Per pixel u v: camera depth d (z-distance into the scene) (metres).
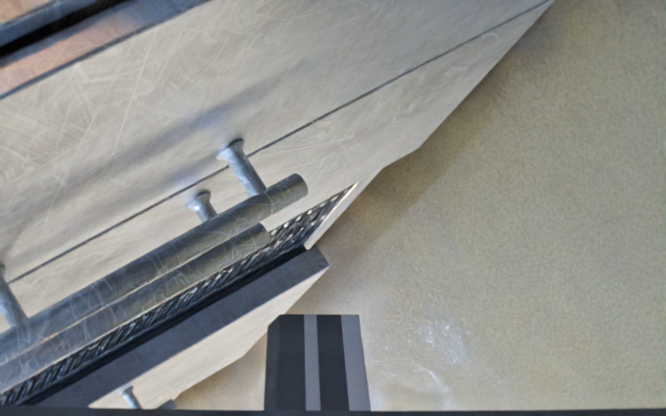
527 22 1.170
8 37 0.605
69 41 0.626
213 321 1.655
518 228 1.678
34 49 0.619
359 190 1.608
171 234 1.092
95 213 0.890
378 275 2.025
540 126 1.550
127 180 0.864
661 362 1.562
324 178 1.271
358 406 0.196
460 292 1.858
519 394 1.853
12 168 0.704
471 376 1.938
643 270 1.514
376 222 1.957
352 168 1.312
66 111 0.676
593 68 1.430
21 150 0.687
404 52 1.001
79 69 0.633
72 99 0.665
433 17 0.956
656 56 1.343
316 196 1.333
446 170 1.749
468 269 1.815
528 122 1.565
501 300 1.783
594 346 1.658
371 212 1.956
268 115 0.931
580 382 1.719
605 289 1.588
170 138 0.836
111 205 0.896
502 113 1.597
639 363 1.598
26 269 0.913
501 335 1.822
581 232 1.577
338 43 0.871
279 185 0.941
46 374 1.547
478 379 1.926
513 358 1.824
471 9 1.001
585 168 1.518
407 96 1.154
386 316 2.063
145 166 0.859
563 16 1.430
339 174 1.299
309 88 0.933
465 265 1.816
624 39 1.370
